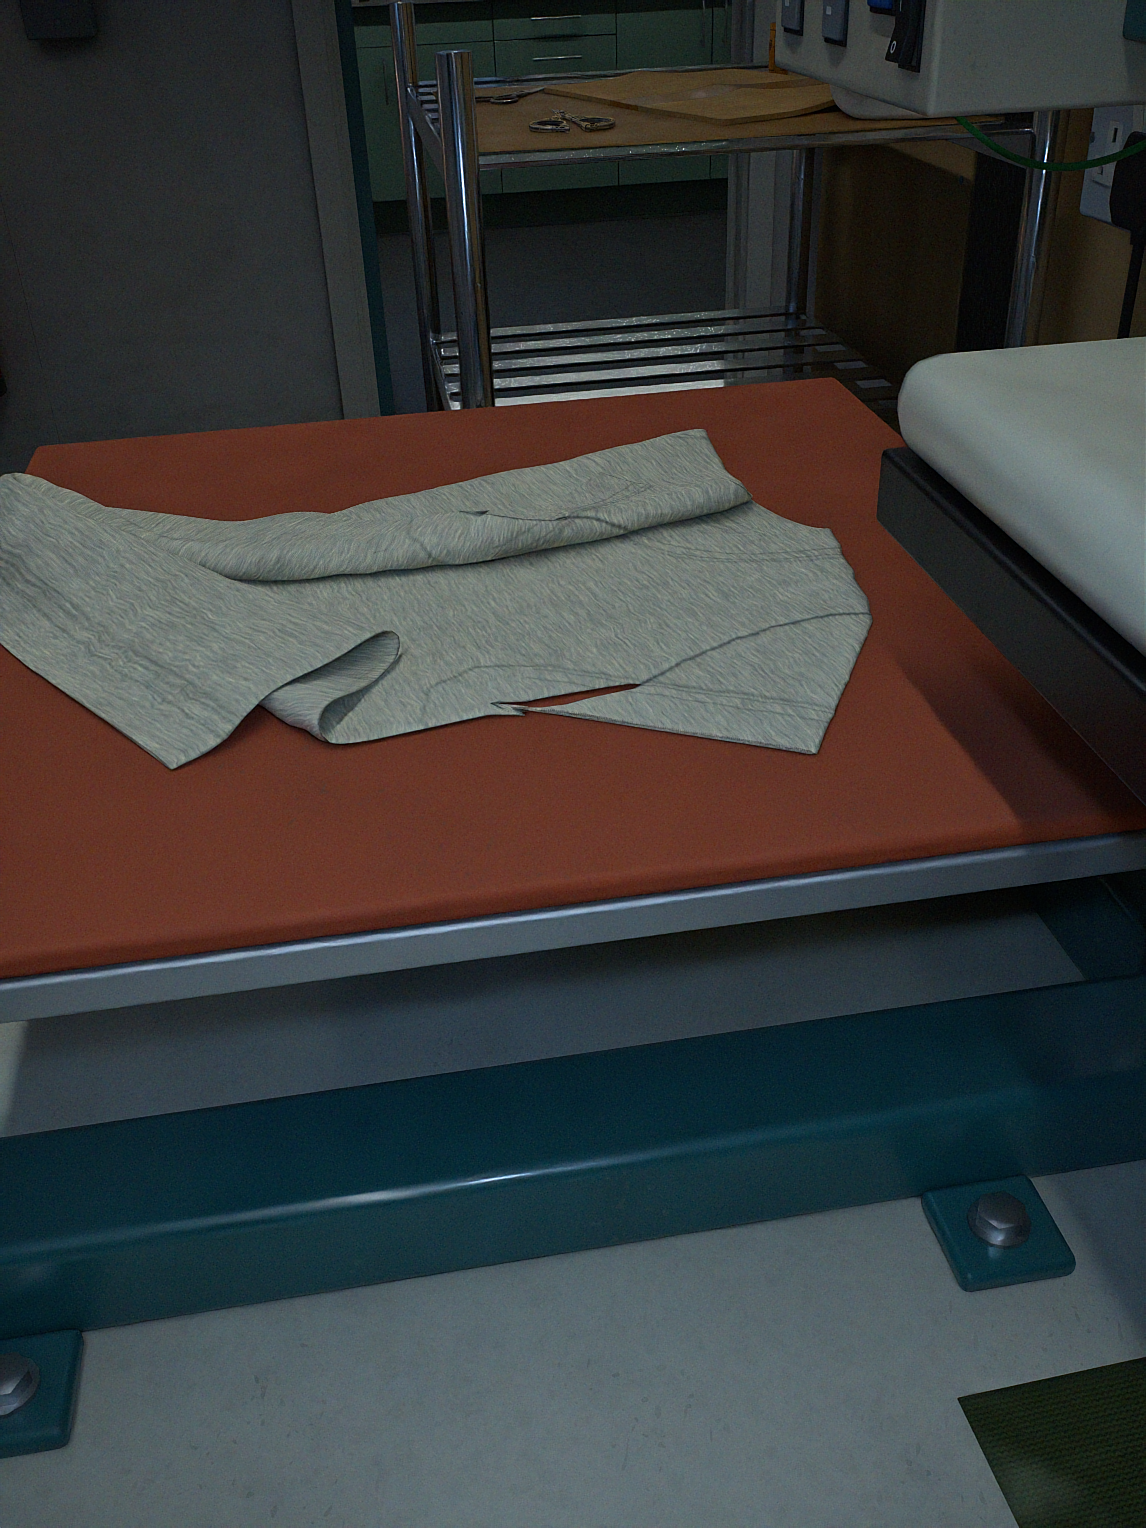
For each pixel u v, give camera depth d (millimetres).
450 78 893
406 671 425
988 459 320
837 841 345
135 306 3086
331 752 391
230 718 397
